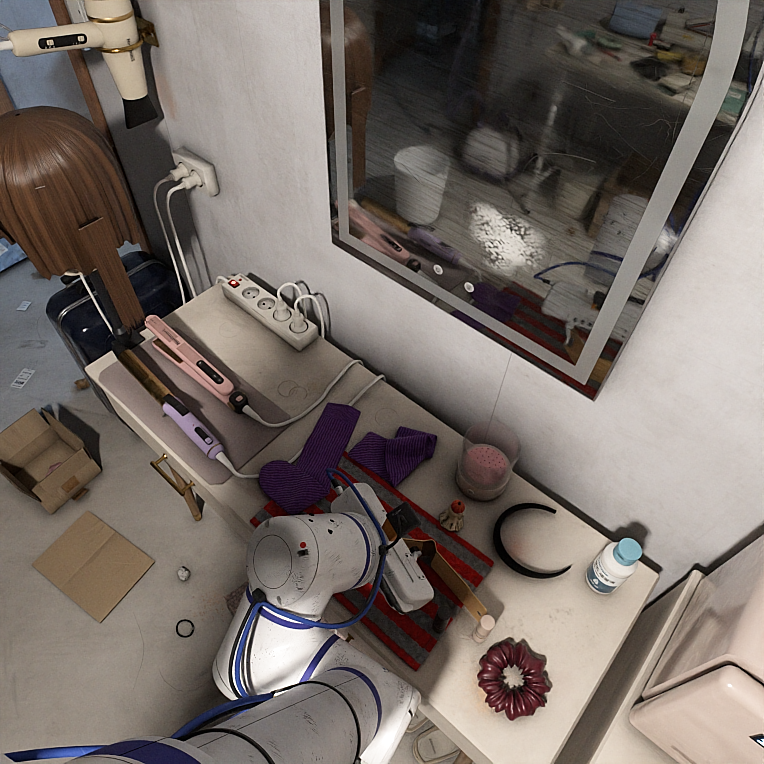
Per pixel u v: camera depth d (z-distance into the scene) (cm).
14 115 83.2
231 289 126.8
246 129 106.0
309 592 63.3
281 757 32.7
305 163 100.1
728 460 75.8
